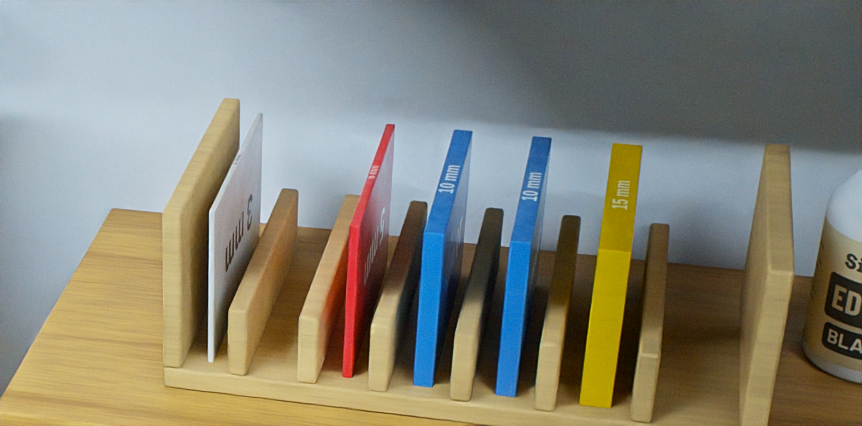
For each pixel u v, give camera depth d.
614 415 0.970
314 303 0.993
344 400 1.001
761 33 1.047
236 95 1.144
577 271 1.118
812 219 1.092
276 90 1.136
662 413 0.971
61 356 1.055
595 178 1.113
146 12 1.132
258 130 1.066
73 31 1.151
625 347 1.024
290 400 1.010
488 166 1.126
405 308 1.030
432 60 1.102
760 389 0.937
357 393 0.997
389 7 1.093
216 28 1.126
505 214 1.139
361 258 0.982
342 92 1.126
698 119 1.080
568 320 1.048
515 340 0.969
